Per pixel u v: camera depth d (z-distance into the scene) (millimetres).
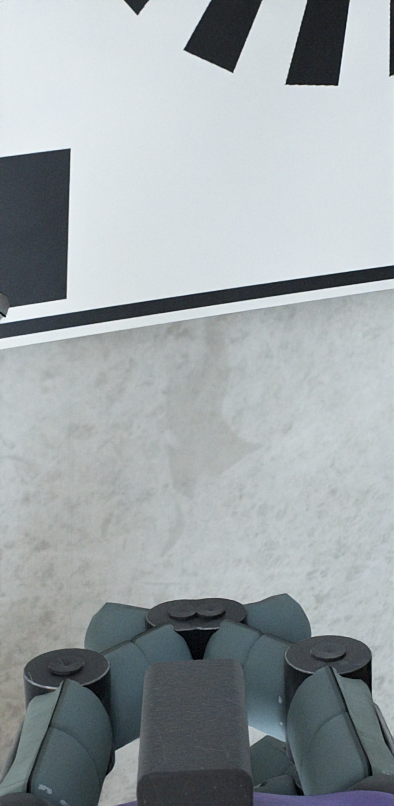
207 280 354
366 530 446
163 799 151
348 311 386
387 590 469
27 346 355
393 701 512
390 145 347
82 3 295
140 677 253
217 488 410
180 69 314
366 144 345
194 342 373
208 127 326
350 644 251
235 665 177
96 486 393
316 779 213
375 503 439
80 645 432
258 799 183
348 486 430
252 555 434
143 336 366
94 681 242
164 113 319
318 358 393
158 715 164
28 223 325
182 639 264
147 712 166
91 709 236
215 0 306
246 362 384
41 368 361
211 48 313
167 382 379
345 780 205
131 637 273
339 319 387
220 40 313
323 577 453
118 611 277
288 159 339
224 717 163
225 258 351
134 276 345
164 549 418
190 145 327
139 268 344
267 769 298
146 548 415
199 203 338
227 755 153
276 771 295
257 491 417
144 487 400
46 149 314
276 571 443
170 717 163
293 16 315
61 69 303
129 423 383
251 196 342
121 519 404
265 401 396
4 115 305
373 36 326
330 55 325
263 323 378
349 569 455
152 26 305
